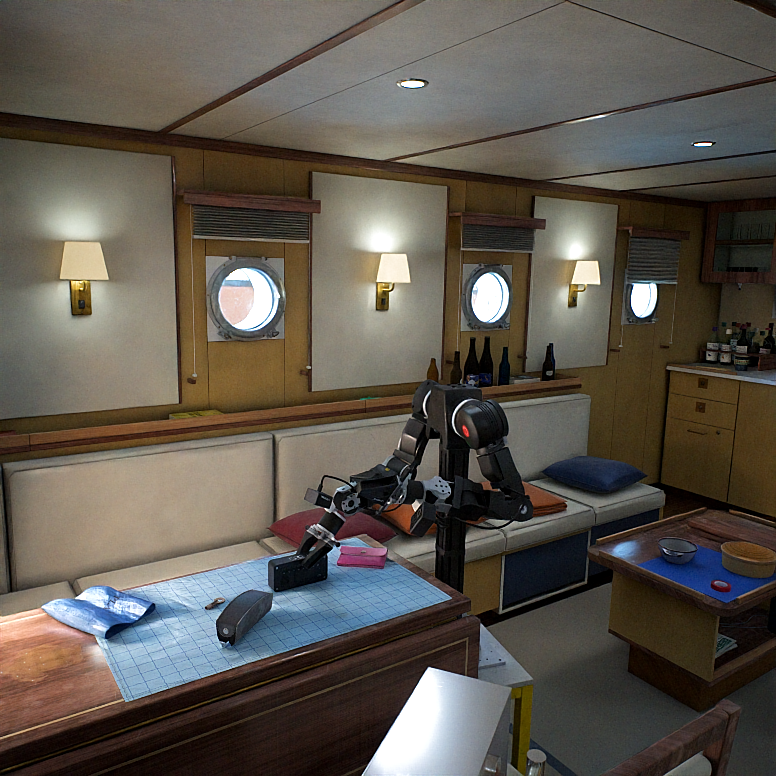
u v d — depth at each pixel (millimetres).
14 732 1177
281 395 3148
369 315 3335
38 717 1217
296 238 2972
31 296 2507
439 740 610
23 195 2444
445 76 1823
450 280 3596
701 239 4781
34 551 2376
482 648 1945
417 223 3410
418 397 1941
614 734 2312
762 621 2747
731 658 2475
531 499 3173
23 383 2536
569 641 2891
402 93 2008
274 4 1350
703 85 1856
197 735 1285
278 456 2858
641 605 2532
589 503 3353
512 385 3702
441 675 708
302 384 3201
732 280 4624
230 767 1335
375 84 1917
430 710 651
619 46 1554
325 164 3095
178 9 1387
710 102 2036
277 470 2872
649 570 2438
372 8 1359
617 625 2631
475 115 2271
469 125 2428
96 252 2469
